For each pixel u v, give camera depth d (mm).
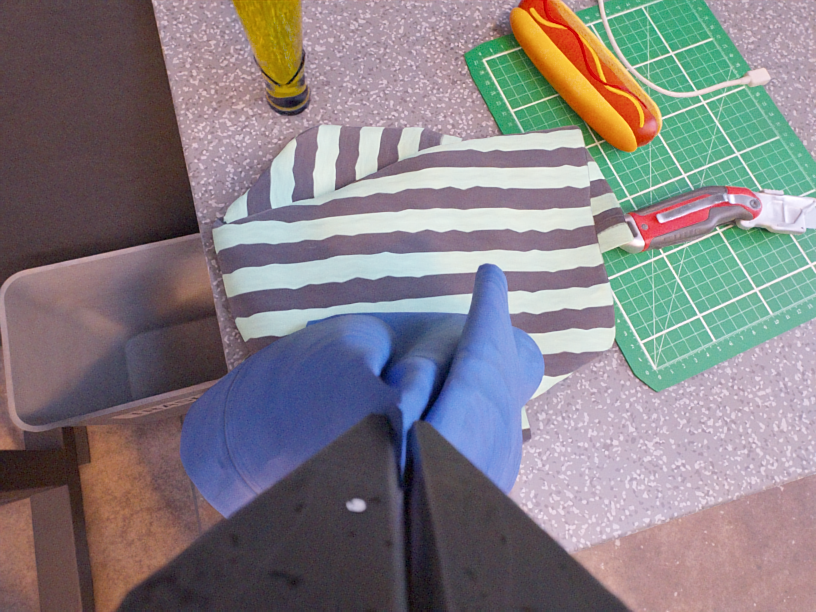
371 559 57
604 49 382
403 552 77
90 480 1135
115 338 1166
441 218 342
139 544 1110
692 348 360
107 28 515
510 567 60
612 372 353
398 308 321
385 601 51
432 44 412
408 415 92
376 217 332
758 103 418
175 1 404
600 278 354
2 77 536
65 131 628
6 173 669
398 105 395
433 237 337
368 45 407
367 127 384
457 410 121
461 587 55
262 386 165
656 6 436
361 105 393
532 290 347
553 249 362
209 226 358
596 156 394
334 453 78
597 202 376
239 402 176
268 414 152
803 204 381
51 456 1046
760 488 341
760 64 431
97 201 777
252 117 383
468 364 144
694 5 439
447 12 422
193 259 965
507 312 218
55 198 744
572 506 328
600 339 343
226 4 407
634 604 1154
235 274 318
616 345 358
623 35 426
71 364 983
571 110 403
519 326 336
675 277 373
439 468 80
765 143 409
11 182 688
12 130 605
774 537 1215
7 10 473
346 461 76
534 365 286
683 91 416
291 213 332
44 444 1093
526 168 363
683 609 1159
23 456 963
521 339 287
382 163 377
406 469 89
